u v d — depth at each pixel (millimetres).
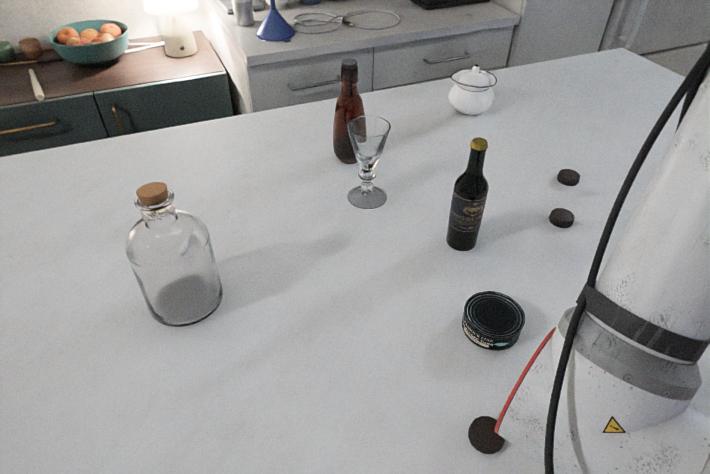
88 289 785
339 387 660
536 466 585
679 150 379
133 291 783
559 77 1401
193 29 1872
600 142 1138
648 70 1444
